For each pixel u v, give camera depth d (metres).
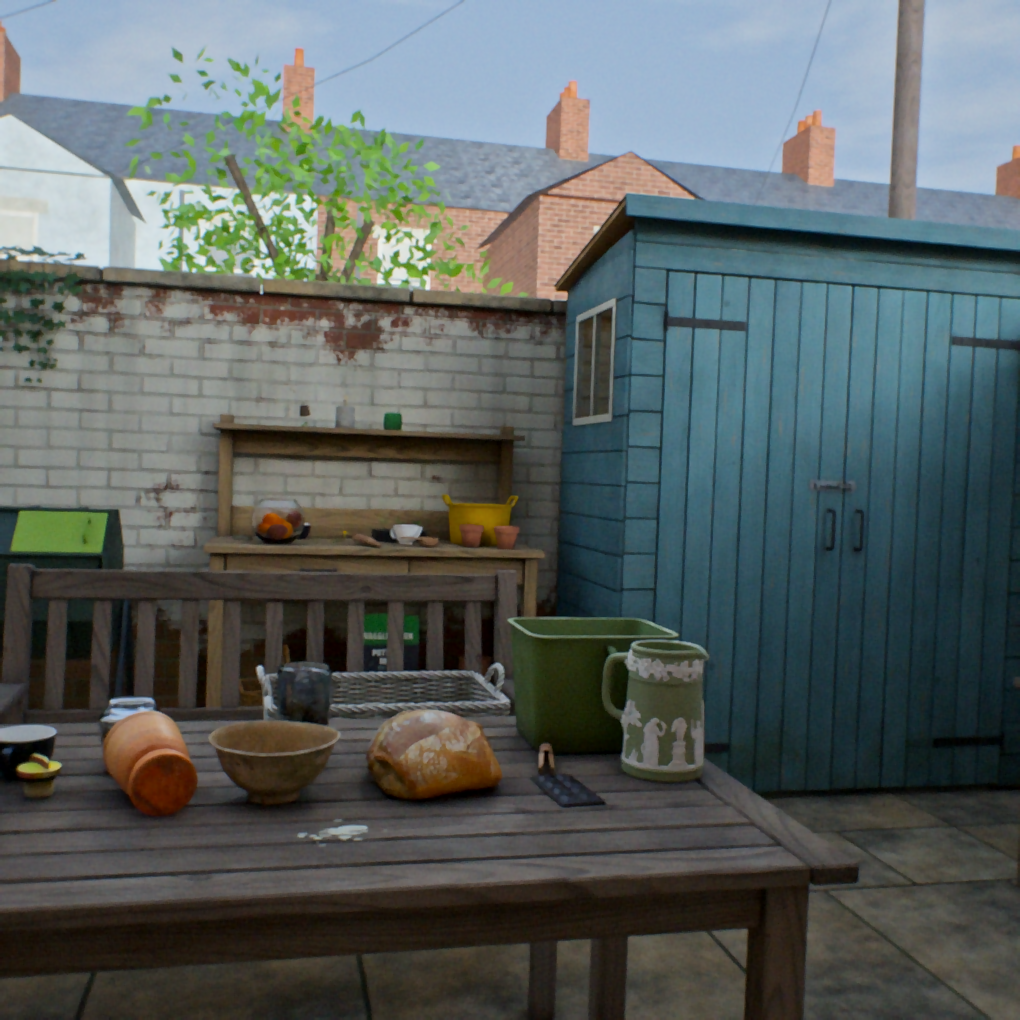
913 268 3.914
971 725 4.048
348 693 2.525
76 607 3.448
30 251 4.005
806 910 1.266
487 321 4.437
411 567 3.843
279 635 2.597
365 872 1.158
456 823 1.326
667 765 1.533
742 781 3.848
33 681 4.106
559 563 4.473
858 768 3.948
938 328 3.943
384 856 1.207
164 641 4.207
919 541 3.965
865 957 2.620
